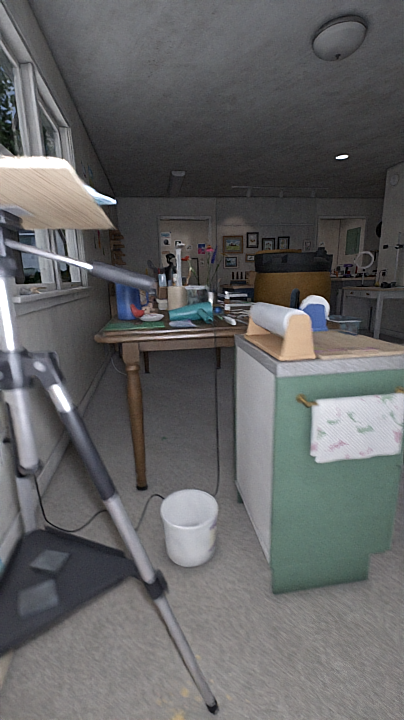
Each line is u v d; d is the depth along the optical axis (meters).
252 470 1.143
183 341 1.384
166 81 2.568
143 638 0.905
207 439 2.002
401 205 4.670
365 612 0.958
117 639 0.904
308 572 1.016
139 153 4.030
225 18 1.957
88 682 0.809
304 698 0.767
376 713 0.738
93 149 3.800
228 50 2.235
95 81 2.543
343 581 1.046
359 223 8.546
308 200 6.555
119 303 1.623
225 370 3.457
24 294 1.439
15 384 0.491
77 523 1.340
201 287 1.652
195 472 1.667
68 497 1.502
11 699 0.780
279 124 3.357
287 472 0.916
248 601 0.999
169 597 1.019
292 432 0.888
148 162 4.352
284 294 3.909
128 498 1.484
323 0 1.847
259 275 4.161
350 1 1.859
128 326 1.390
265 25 2.021
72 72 2.425
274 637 0.898
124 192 5.826
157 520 1.344
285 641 0.888
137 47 2.182
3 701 0.777
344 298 5.189
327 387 0.870
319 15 1.954
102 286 3.842
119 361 3.959
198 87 2.662
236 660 0.847
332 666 0.828
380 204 6.820
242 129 3.448
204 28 2.031
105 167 4.499
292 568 1.003
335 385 0.872
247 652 0.864
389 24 2.040
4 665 0.836
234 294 2.736
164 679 0.811
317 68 2.458
